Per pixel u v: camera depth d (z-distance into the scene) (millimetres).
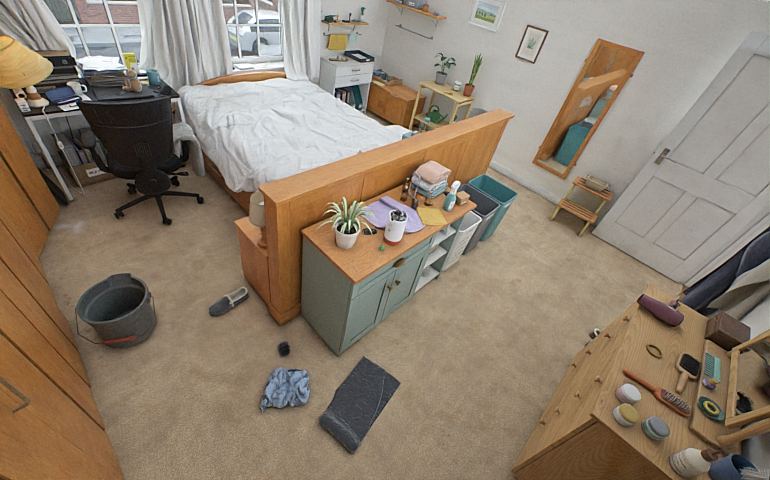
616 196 3580
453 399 2064
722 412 1311
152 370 1893
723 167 2769
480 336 2443
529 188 4204
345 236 1658
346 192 1933
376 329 2337
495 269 3003
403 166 2219
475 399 2088
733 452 1212
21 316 1280
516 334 2511
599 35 3176
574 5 3223
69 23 2722
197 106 2968
